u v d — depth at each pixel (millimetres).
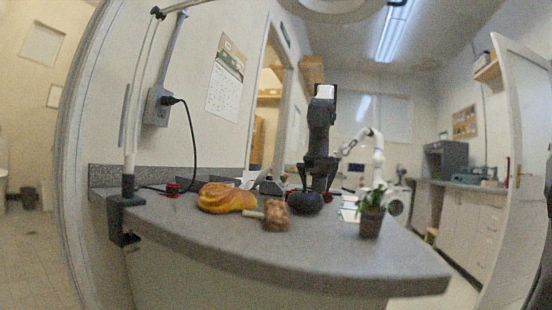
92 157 346
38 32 876
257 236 296
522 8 683
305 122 3334
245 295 320
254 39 1174
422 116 3498
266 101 4263
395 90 3666
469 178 1602
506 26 1068
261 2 1175
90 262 300
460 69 2375
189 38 636
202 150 822
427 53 2661
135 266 395
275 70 2667
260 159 4180
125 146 312
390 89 3692
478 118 1994
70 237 253
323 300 288
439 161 2772
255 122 4247
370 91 3801
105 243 364
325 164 501
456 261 1374
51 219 1074
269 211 366
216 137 919
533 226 604
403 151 3546
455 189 1732
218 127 928
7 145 672
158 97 503
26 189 959
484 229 1097
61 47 1346
